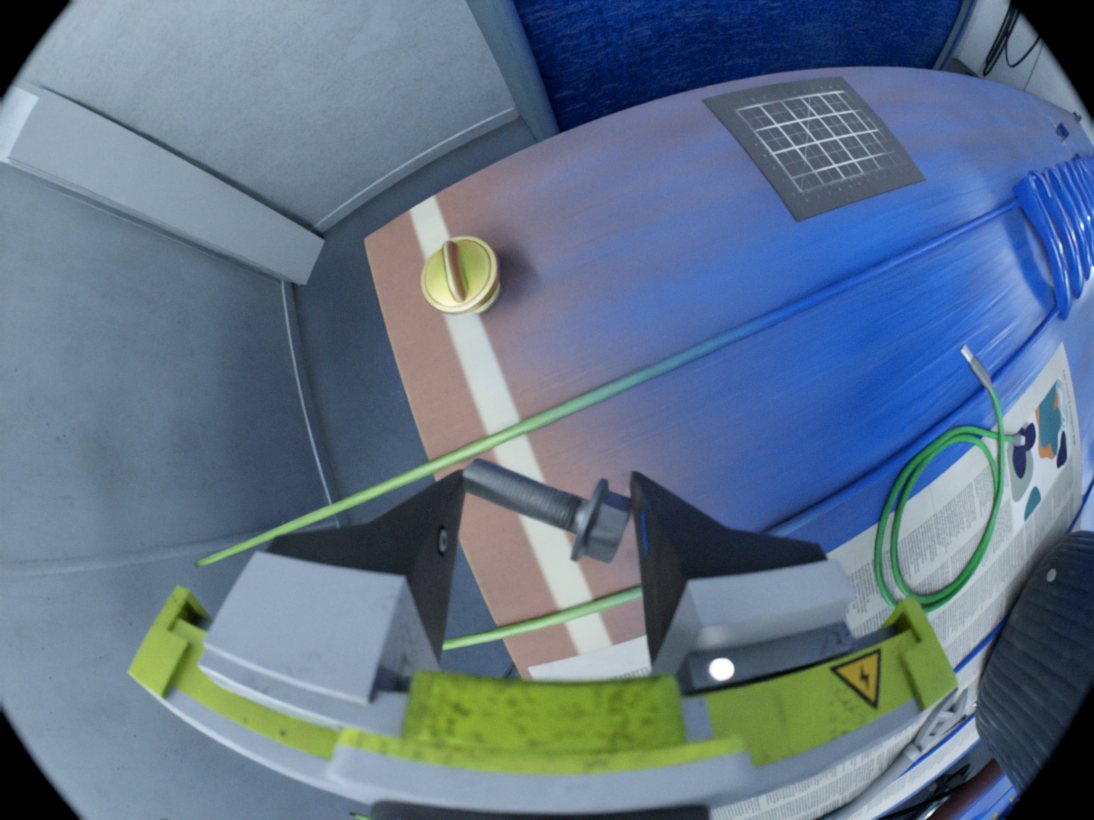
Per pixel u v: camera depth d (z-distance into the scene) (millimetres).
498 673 1015
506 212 286
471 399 279
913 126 206
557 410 258
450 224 296
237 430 876
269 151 842
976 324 190
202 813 221
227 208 861
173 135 567
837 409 223
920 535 196
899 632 64
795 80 239
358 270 1225
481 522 271
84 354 443
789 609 62
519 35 593
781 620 63
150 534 516
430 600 88
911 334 210
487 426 275
